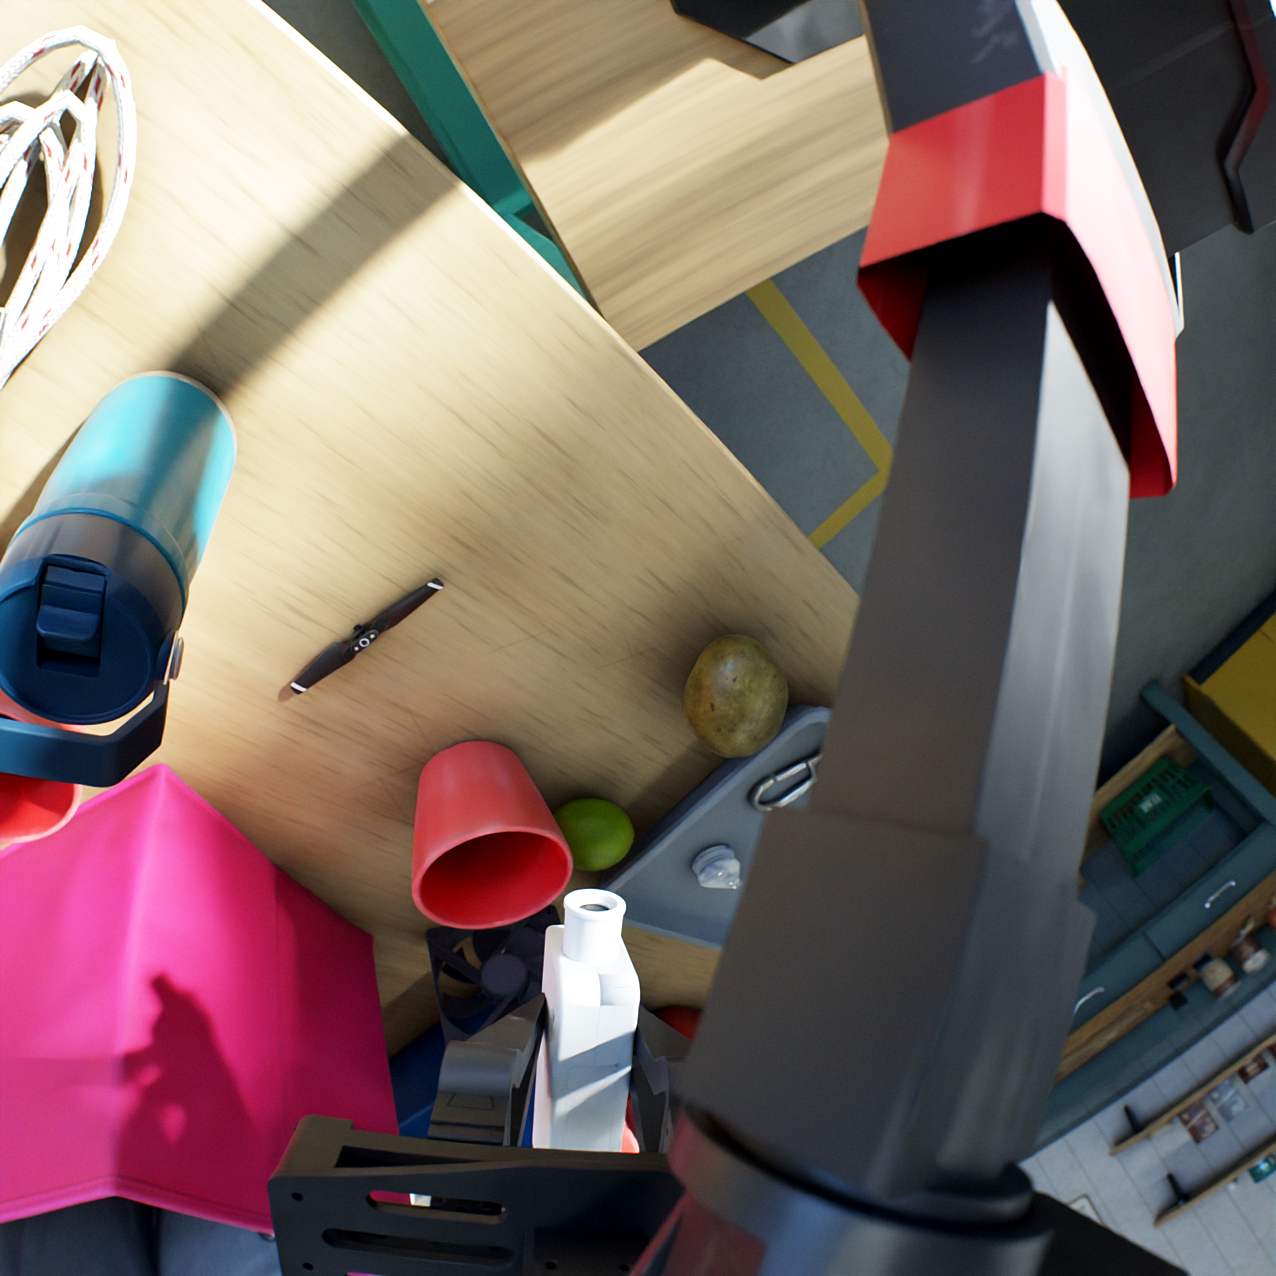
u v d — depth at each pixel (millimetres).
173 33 248
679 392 1358
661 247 487
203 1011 391
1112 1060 2453
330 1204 149
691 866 717
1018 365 87
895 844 72
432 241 342
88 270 284
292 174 302
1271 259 1540
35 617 206
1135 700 2601
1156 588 2210
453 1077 189
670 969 844
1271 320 1667
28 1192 269
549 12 376
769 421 1449
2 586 196
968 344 95
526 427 417
